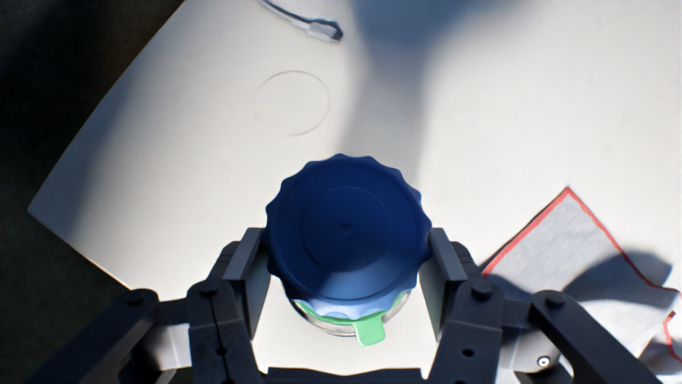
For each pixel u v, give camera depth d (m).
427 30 0.337
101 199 0.286
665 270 0.260
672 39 0.343
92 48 1.275
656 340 0.241
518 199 0.282
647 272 0.260
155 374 0.099
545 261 0.265
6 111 1.196
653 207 0.278
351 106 0.310
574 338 0.082
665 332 0.241
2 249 1.023
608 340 0.080
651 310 0.217
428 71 0.321
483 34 0.336
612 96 0.315
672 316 0.236
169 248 0.273
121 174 0.293
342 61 0.325
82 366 0.075
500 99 0.312
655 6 0.360
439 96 0.313
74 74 1.237
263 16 0.344
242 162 0.295
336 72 0.321
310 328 0.254
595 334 0.082
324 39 0.331
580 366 0.077
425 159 0.294
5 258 1.013
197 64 0.327
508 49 0.330
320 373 0.079
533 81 0.319
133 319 0.091
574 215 0.276
